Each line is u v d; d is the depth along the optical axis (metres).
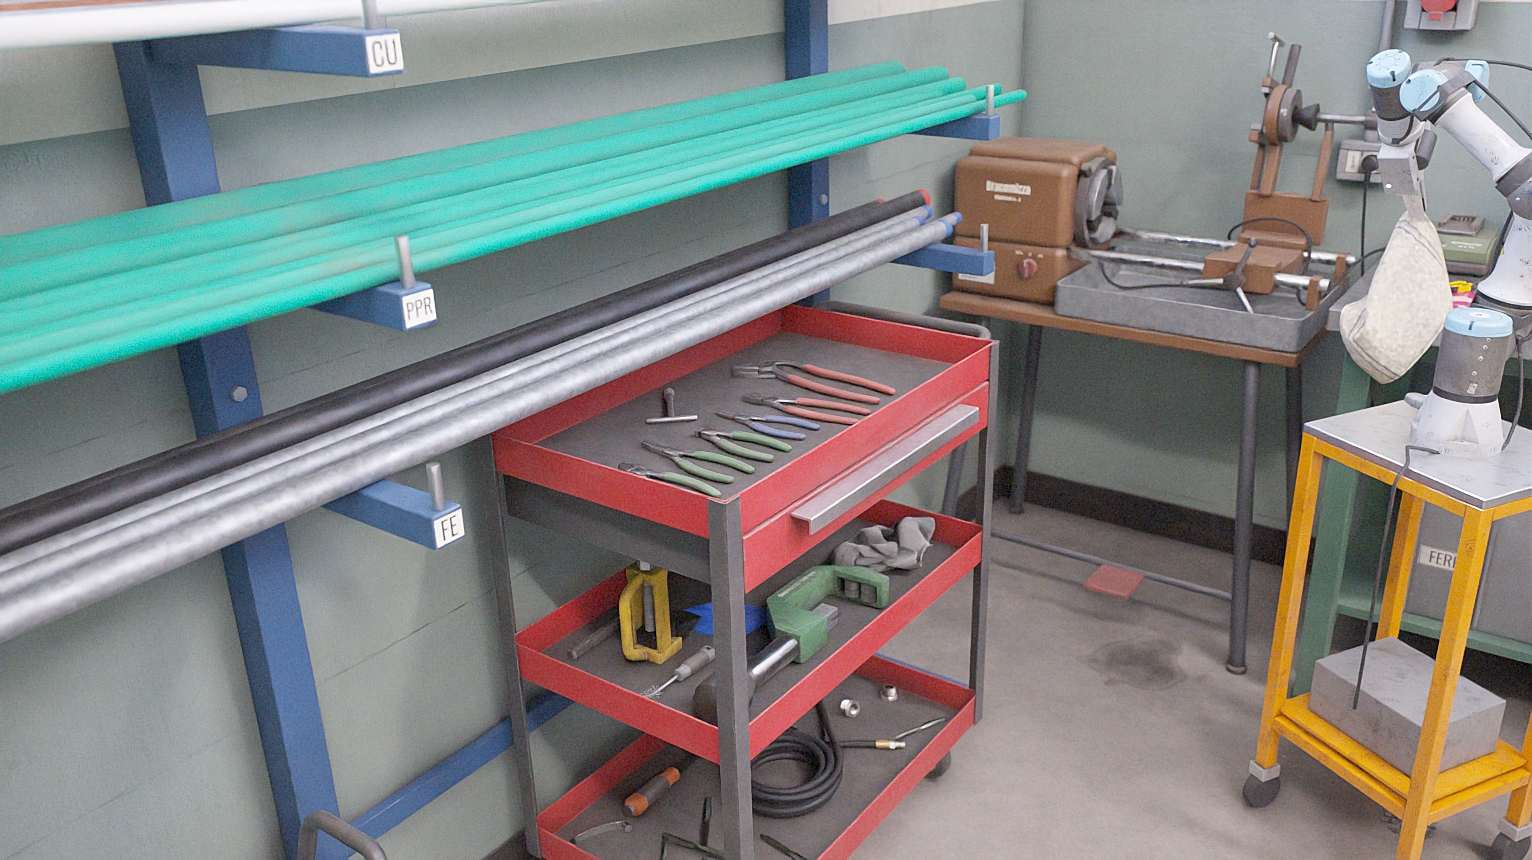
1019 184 2.763
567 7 1.870
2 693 1.396
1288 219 2.733
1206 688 2.679
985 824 2.299
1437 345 2.201
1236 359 3.063
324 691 1.761
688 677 1.907
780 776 2.229
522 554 2.030
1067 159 2.745
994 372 2.110
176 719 1.580
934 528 2.266
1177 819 2.298
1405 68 1.941
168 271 1.201
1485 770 2.061
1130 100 3.012
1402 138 2.009
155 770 1.570
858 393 2.036
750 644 1.989
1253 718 2.576
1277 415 3.048
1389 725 2.067
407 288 1.223
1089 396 3.328
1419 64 1.947
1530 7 2.488
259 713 1.663
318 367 1.645
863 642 1.928
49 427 1.379
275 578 1.585
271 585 1.583
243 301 1.122
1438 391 1.926
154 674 1.542
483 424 1.482
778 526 1.652
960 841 2.259
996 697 2.669
